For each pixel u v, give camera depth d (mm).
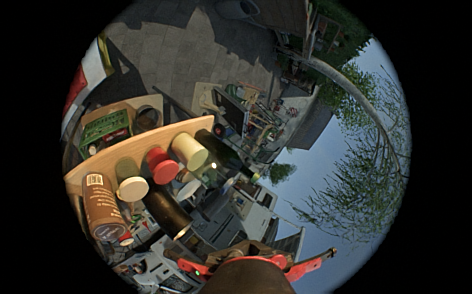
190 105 1071
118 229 57
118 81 296
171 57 539
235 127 1104
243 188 5462
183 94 900
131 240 141
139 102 400
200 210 1207
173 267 1021
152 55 400
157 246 1333
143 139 183
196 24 435
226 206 3012
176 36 421
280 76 3155
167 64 558
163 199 216
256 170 8221
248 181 5045
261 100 3007
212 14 418
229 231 2569
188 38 509
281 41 1190
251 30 863
